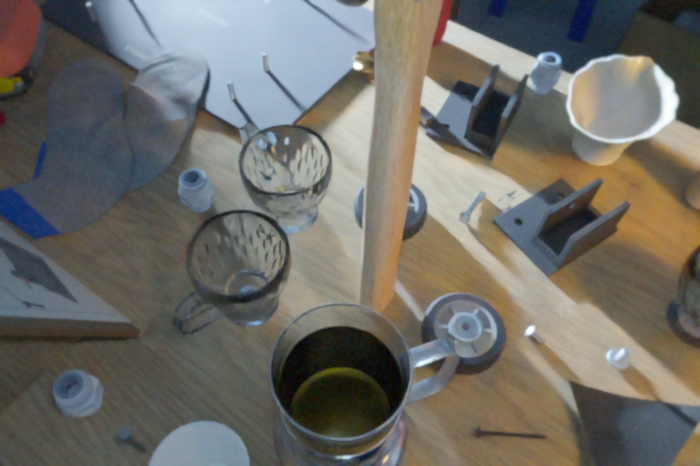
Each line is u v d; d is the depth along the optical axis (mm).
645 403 438
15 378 425
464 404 439
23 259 452
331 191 547
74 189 539
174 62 629
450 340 356
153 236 518
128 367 452
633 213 537
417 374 452
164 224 525
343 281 495
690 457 420
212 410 435
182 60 631
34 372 439
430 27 265
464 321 452
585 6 1807
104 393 441
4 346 400
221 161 566
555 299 488
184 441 383
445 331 456
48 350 440
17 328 343
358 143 580
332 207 537
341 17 678
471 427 430
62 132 581
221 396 441
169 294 487
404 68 273
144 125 582
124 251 509
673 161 572
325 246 514
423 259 508
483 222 530
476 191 549
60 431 425
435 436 426
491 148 572
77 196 531
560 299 488
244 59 637
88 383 412
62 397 400
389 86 286
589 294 491
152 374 449
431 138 585
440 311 459
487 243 518
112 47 645
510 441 425
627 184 556
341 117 599
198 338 466
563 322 477
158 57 632
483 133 566
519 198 545
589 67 549
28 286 407
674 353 463
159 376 448
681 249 517
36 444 420
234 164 564
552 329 473
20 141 577
